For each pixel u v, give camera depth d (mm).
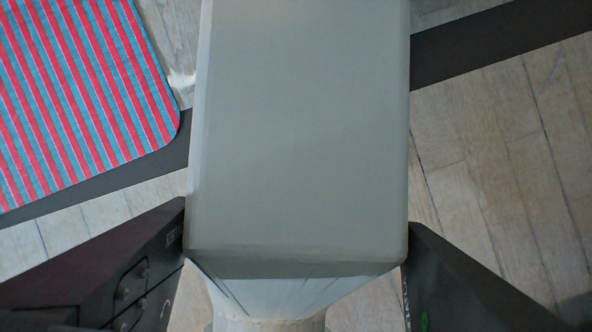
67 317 74
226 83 149
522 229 328
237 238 143
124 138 311
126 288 98
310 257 147
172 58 314
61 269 92
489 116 325
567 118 328
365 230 150
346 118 155
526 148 327
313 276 157
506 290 108
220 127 147
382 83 159
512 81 325
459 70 323
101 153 310
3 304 75
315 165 150
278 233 145
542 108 327
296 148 150
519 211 327
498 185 326
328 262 149
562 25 326
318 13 158
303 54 155
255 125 149
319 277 158
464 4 322
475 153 325
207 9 153
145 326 120
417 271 145
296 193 148
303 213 147
